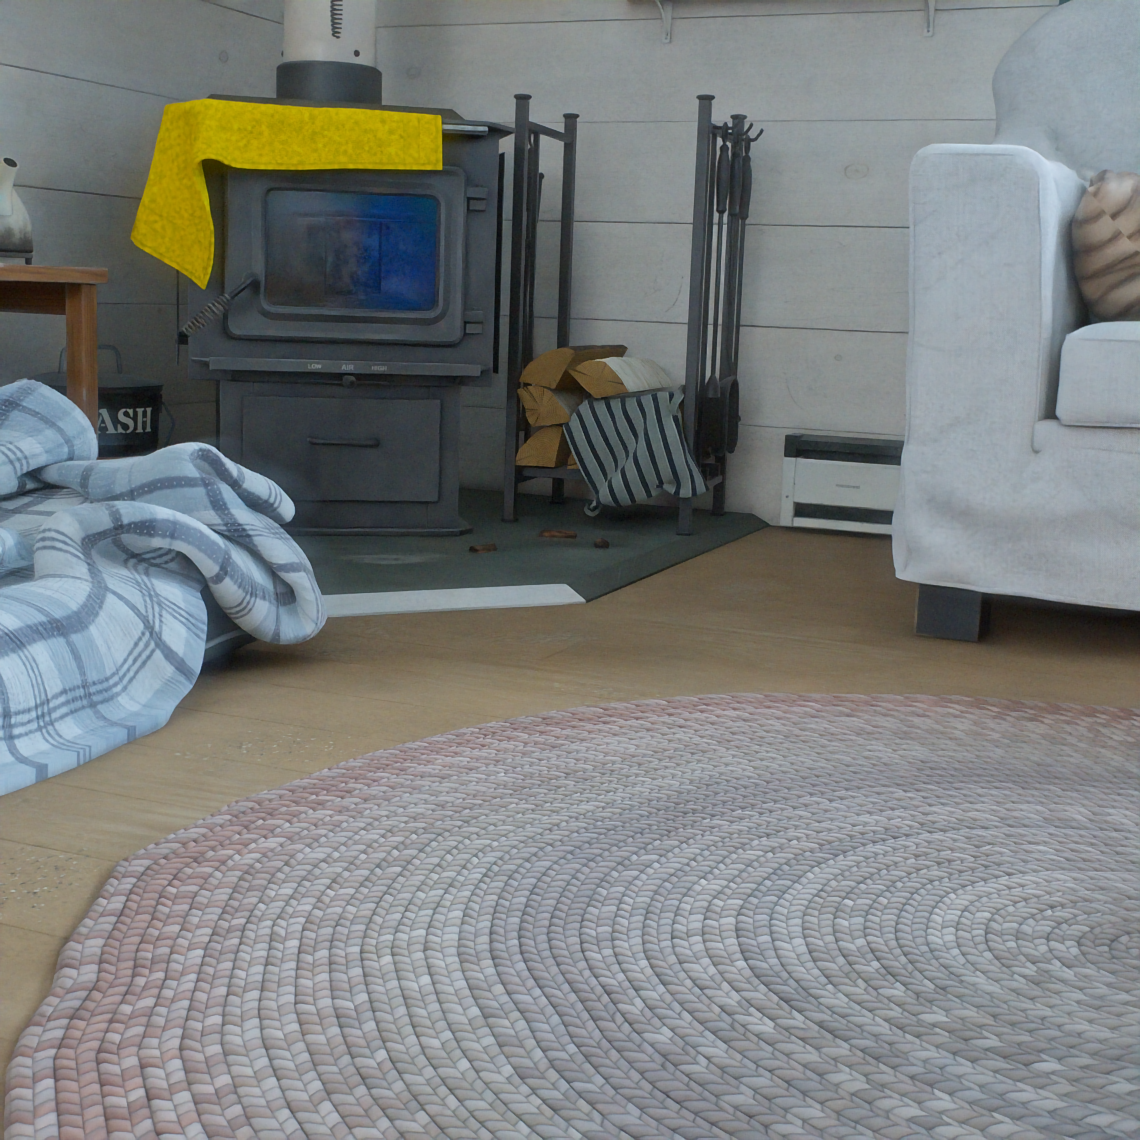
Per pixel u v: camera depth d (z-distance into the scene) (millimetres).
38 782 1501
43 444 2018
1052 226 2167
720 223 2993
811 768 1609
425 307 2941
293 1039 993
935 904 1262
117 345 3192
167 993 1048
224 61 3414
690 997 1070
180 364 3377
